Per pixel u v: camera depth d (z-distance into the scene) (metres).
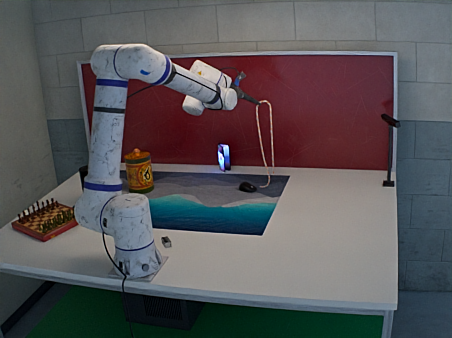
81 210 2.104
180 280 2.016
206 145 3.170
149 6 3.065
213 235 2.350
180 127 3.174
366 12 2.748
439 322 2.925
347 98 2.837
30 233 2.435
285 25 2.899
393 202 2.521
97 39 3.232
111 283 2.061
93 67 2.066
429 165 2.958
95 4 3.148
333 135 2.935
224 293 1.925
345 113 2.871
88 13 3.183
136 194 2.070
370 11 2.739
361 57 2.733
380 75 2.739
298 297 1.850
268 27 2.929
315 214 2.471
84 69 3.208
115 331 2.757
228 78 2.582
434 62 2.740
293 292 1.882
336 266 2.023
